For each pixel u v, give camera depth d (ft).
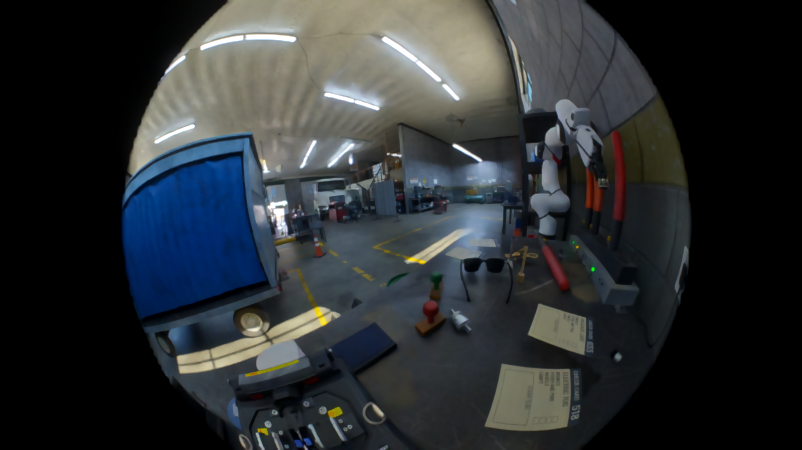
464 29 4.522
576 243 1.219
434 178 32.008
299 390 0.199
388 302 1.117
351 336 0.730
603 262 0.630
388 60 8.336
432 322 0.813
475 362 0.533
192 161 1.081
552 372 0.294
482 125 22.480
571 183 2.309
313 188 46.465
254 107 8.571
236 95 5.388
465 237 2.498
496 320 0.774
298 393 0.184
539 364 0.378
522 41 1.989
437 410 0.326
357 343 0.682
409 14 3.678
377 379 0.500
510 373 0.405
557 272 0.920
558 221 3.439
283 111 11.816
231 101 5.584
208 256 1.730
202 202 1.571
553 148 1.806
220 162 1.835
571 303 0.634
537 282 1.008
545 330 0.551
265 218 5.104
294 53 4.850
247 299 2.437
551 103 2.432
